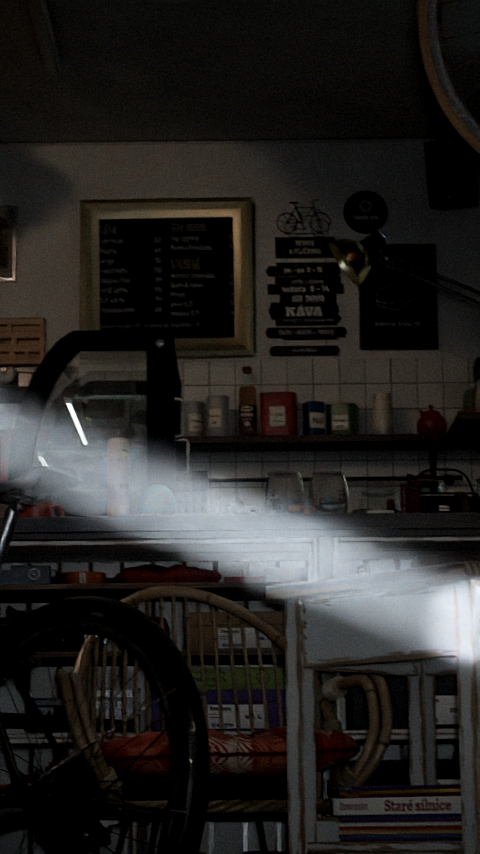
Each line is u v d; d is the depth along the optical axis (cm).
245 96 794.8
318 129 833.9
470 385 826.5
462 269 836.2
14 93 788.8
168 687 356.4
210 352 826.0
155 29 727.5
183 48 745.0
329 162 844.7
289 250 836.6
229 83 780.8
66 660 454.5
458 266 836.4
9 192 842.7
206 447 811.3
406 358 828.7
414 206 841.1
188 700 352.6
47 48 728.3
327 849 332.9
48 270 836.6
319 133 838.1
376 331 830.5
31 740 441.1
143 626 364.1
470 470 820.2
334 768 403.1
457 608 10.9
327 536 448.4
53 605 386.7
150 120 820.6
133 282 834.6
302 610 342.9
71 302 834.1
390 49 748.5
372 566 11.0
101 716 416.6
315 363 828.4
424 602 10.9
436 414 809.8
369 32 732.4
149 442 567.4
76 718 370.1
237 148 845.9
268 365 828.4
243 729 446.0
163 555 467.0
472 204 822.7
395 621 328.1
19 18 715.5
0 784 456.3
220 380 827.3
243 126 829.2
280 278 834.9
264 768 380.6
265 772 382.6
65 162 845.0
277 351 828.9
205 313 832.1
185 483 463.9
